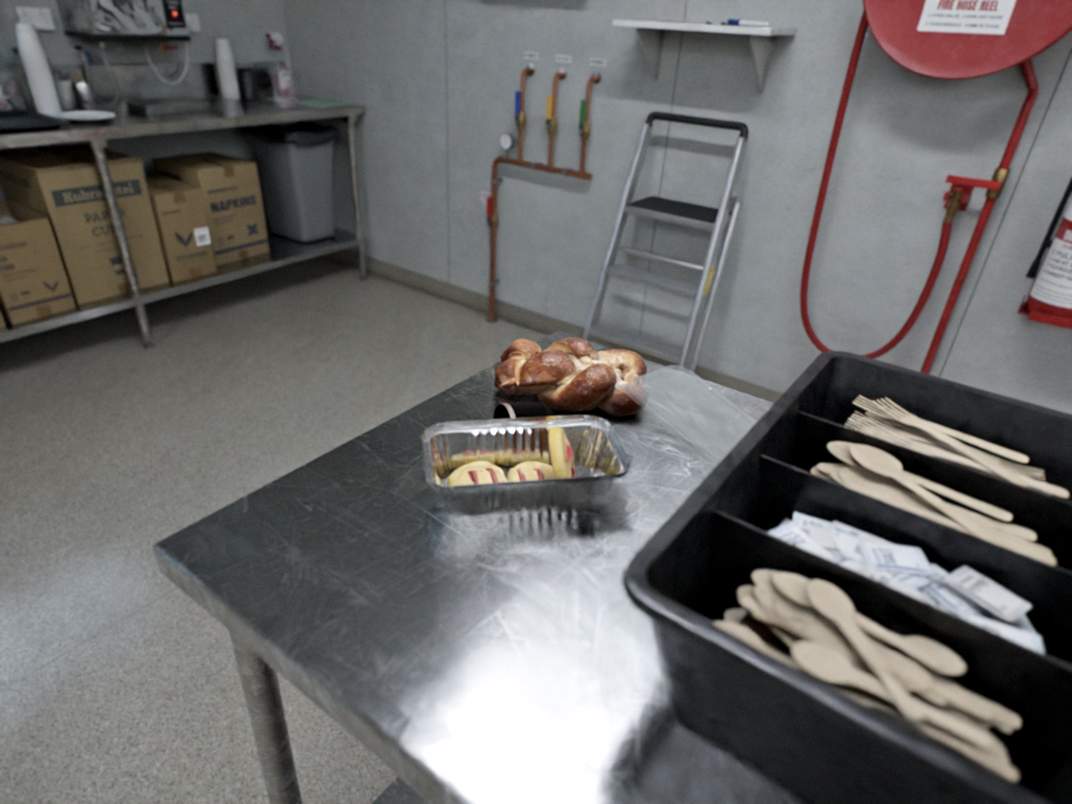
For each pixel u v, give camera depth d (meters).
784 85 2.291
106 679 1.573
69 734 1.457
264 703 0.782
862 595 0.516
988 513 0.610
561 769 0.494
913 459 0.667
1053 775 0.456
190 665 1.613
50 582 1.817
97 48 2.971
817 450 0.723
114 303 2.809
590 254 2.997
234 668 1.611
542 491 0.720
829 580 0.528
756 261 2.569
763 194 2.462
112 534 1.983
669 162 2.626
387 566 0.661
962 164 2.084
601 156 2.788
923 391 0.763
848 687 0.455
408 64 3.206
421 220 3.539
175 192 2.908
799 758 0.460
